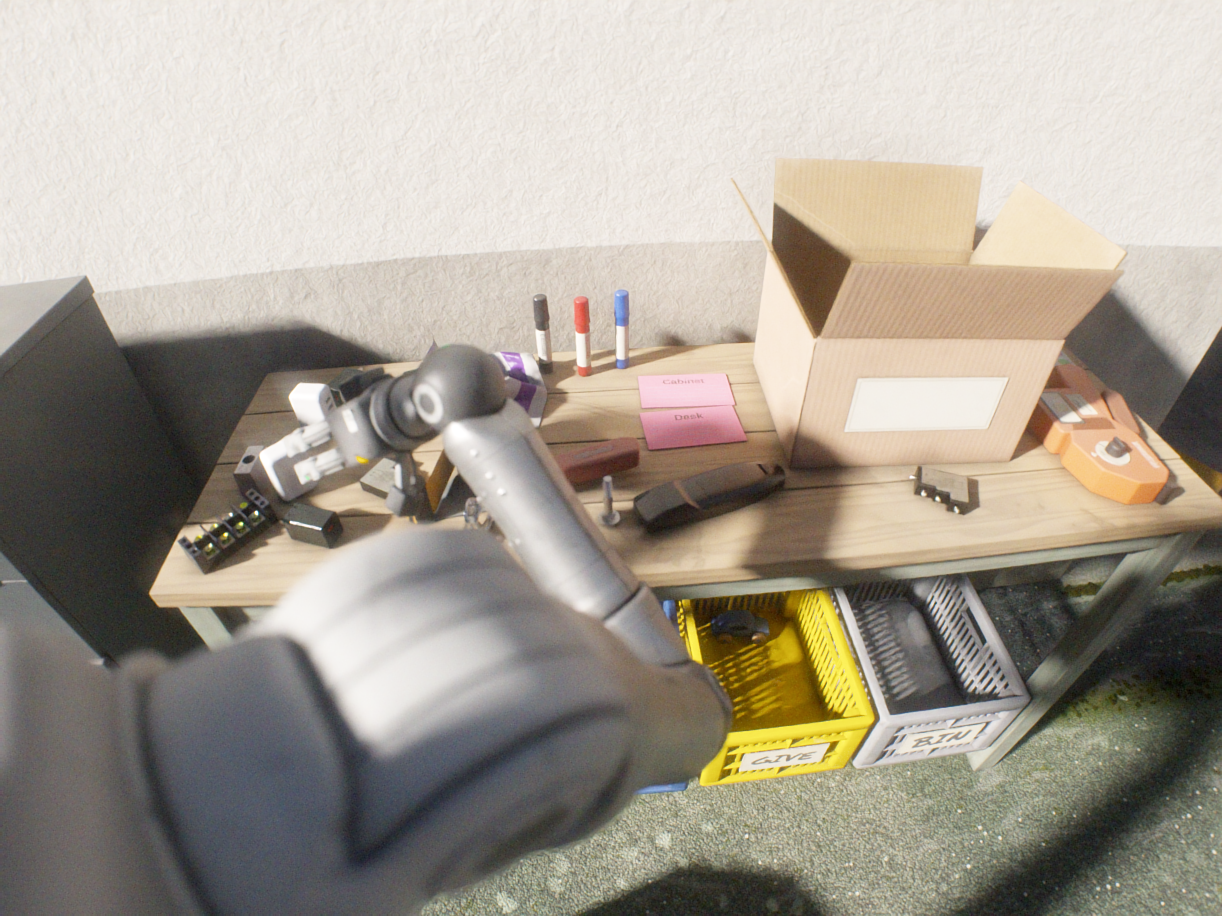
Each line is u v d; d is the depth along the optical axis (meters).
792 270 0.871
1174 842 1.089
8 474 0.651
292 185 0.830
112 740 0.141
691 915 1.063
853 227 0.836
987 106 0.815
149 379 1.010
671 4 0.722
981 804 1.180
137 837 0.128
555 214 0.893
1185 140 0.848
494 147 0.825
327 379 0.967
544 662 0.188
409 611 0.187
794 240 0.845
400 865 0.157
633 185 0.873
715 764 1.080
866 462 0.787
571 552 0.489
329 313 0.964
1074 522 0.709
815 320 0.923
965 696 1.234
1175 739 1.244
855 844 1.143
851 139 0.843
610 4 0.719
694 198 0.890
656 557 0.693
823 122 0.827
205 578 0.674
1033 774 1.216
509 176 0.852
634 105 0.802
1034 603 1.551
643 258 0.946
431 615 0.187
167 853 0.134
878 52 0.767
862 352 0.681
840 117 0.823
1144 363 1.133
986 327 0.650
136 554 0.876
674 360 0.981
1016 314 0.629
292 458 0.737
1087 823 1.131
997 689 1.123
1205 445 1.997
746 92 0.797
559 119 0.807
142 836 0.130
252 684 0.167
